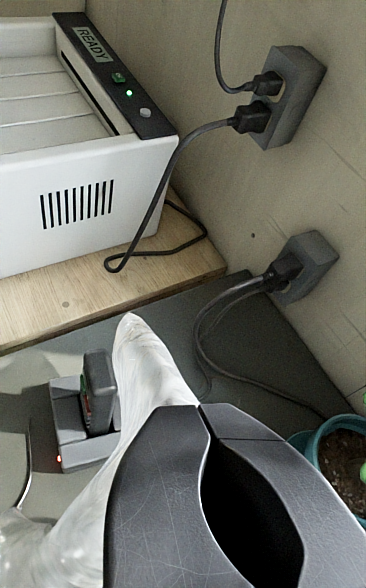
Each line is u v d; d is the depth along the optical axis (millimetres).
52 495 461
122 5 798
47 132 612
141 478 107
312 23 458
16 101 638
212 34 603
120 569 83
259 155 599
